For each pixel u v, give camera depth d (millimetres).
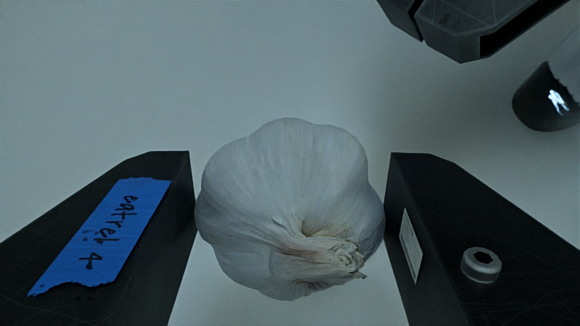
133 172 95
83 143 230
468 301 63
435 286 73
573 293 65
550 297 64
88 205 84
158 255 81
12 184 221
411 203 88
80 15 262
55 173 223
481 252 68
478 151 228
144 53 252
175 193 93
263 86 243
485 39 99
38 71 247
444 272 69
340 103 239
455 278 67
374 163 226
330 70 248
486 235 77
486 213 83
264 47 254
